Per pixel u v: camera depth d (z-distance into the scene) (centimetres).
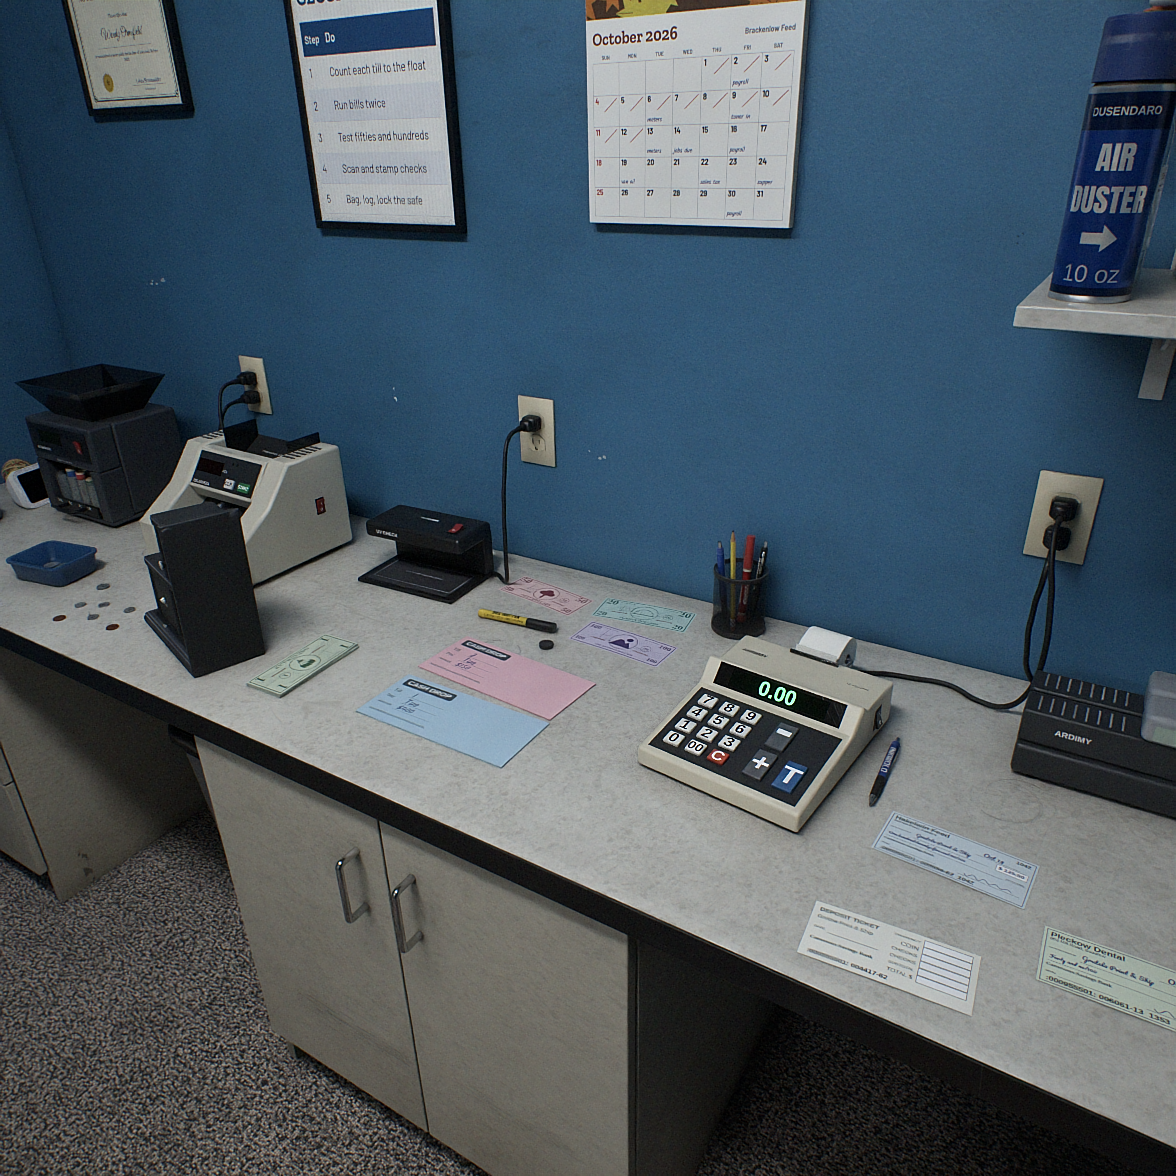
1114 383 104.3
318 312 167.0
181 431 204.6
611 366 138.7
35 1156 143.8
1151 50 70.2
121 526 180.6
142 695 126.0
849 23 104.0
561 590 150.5
